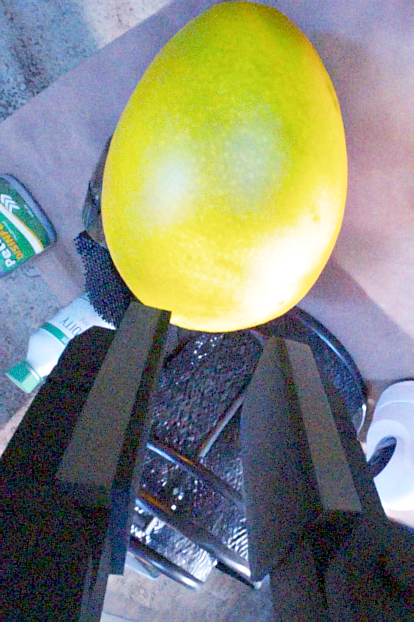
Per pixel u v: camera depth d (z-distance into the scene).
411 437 0.232
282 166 0.110
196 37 0.096
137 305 0.052
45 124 0.241
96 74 0.191
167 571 0.218
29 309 0.887
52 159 0.268
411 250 0.191
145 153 0.109
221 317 0.156
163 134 0.104
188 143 0.103
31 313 0.896
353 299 0.239
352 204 0.187
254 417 0.063
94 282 0.342
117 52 0.175
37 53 0.618
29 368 0.364
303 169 0.114
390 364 0.268
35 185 0.306
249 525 0.054
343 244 0.210
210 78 0.096
